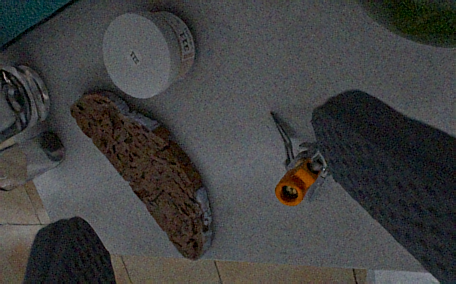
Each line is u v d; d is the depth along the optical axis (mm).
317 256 307
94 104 347
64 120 400
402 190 68
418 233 69
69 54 361
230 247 350
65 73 373
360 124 79
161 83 268
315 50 250
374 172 76
